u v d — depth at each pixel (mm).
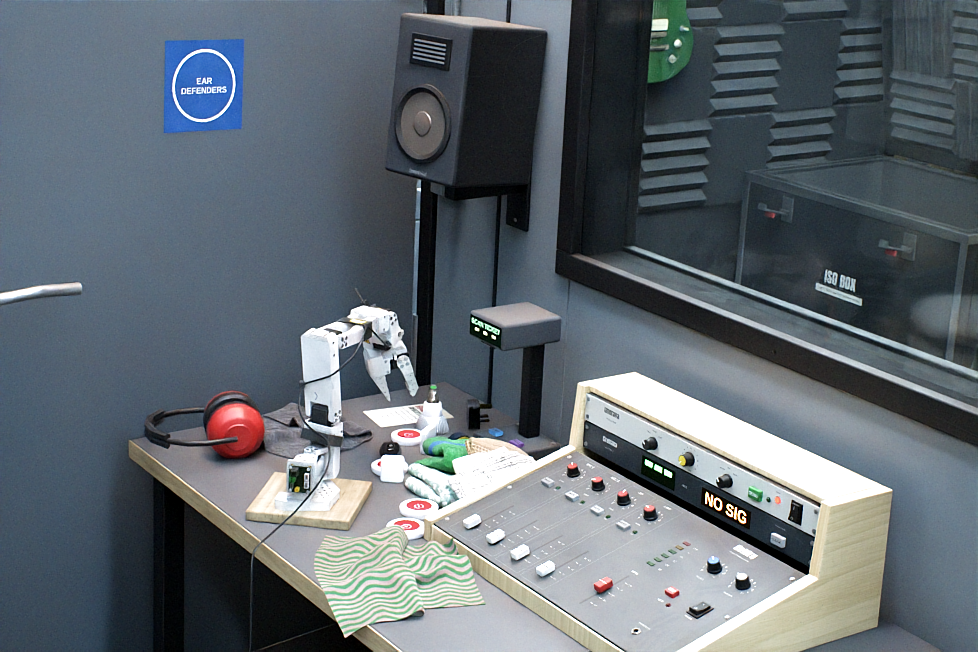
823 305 5674
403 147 2865
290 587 3304
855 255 5531
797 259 5742
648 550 2422
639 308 2789
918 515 2363
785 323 2615
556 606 2340
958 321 5240
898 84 6072
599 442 2669
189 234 2956
